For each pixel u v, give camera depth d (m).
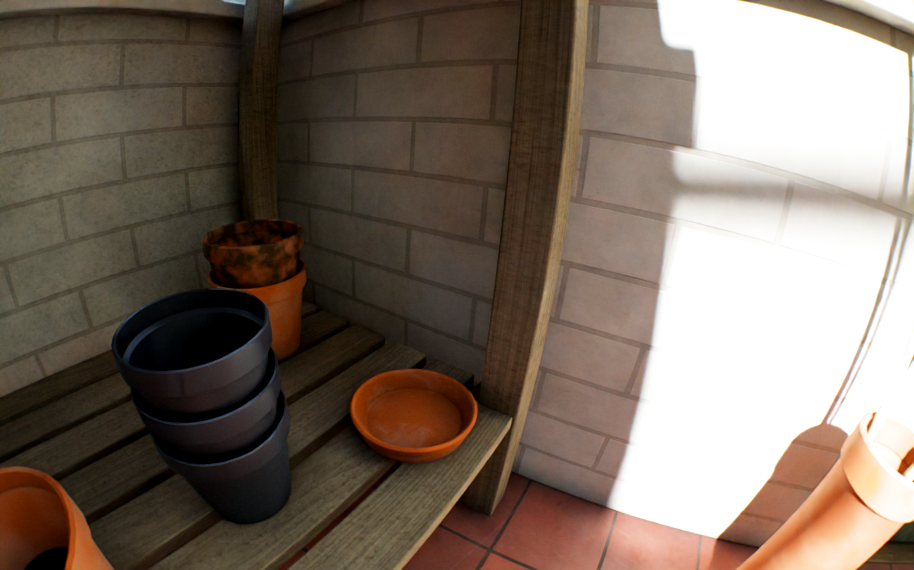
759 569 0.211
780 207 0.268
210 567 0.177
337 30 0.485
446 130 0.442
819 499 0.182
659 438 0.397
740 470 0.341
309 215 0.625
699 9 0.252
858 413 0.240
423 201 0.490
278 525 0.230
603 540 0.408
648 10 0.280
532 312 0.339
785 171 0.256
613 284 0.387
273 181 0.565
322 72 0.523
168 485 0.233
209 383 0.164
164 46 0.405
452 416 0.372
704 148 0.297
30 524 0.096
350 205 0.564
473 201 0.451
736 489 0.347
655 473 0.410
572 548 0.401
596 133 0.352
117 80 0.361
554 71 0.266
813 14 0.186
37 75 0.248
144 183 0.454
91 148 0.360
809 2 0.183
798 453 0.292
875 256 0.212
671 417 0.383
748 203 0.286
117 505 0.199
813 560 0.153
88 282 0.398
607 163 0.355
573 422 0.460
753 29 0.230
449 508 0.280
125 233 0.443
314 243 0.638
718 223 0.309
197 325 0.240
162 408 0.161
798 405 0.288
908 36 0.122
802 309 0.273
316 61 0.523
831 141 0.218
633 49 0.303
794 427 0.293
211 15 0.431
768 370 0.306
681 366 0.364
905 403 0.196
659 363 0.378
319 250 0.635
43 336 0.333
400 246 0.532
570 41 0.251
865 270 0.222
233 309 0.250
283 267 0.406
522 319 0.346
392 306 0.575
